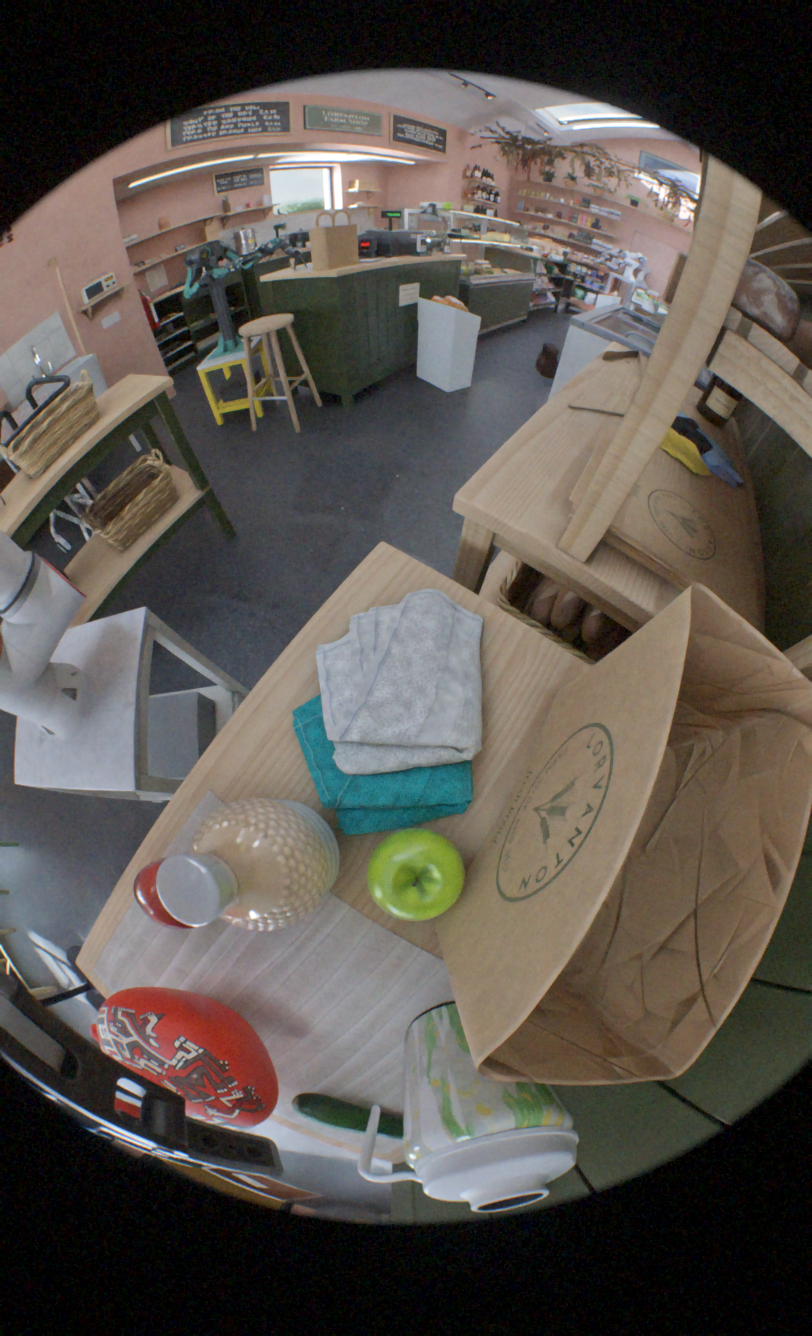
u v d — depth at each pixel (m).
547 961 0.105
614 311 1.034
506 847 0.246
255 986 0.233
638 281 2.688
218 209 1.193
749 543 0.370
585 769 0.199
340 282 1.088
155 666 1.204
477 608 0.404
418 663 0.314
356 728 0.278
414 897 0.228
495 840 0.282
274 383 1.709
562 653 0.384
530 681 0.371
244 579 1.356
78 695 0.459
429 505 1.514
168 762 0.769
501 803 0.322
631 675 0.203
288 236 1.871
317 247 0.898
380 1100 0.165
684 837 0.225
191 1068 0.091
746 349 0.096
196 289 0.903
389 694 0.297
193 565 1.388
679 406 0.168
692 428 0.481
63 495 0.652
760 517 0.428
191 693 0.844
